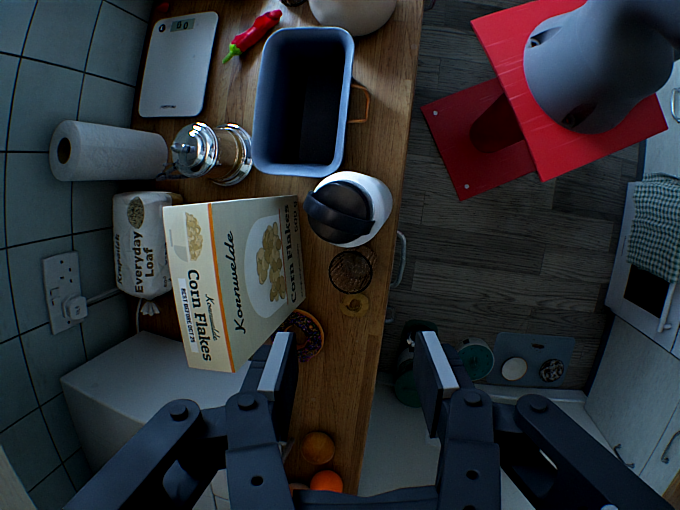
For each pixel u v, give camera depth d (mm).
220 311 344
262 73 439
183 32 560
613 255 1394
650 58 317
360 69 554
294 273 572
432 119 1398
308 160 585
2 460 137
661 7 206
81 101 471
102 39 471
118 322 656
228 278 356
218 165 514
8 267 365
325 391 657
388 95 555
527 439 80
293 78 509
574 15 400
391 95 555
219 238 341
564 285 1447
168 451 65
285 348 114
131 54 562
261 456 63
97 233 576
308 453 619
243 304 387
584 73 414
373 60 548
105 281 610
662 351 929
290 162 542
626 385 1093
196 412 79
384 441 1141
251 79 578
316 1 438
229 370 355
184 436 71
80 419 438
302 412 673
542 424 77
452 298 1520
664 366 897
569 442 69
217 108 594
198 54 564
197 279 341
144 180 637
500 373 1546
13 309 374
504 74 556
